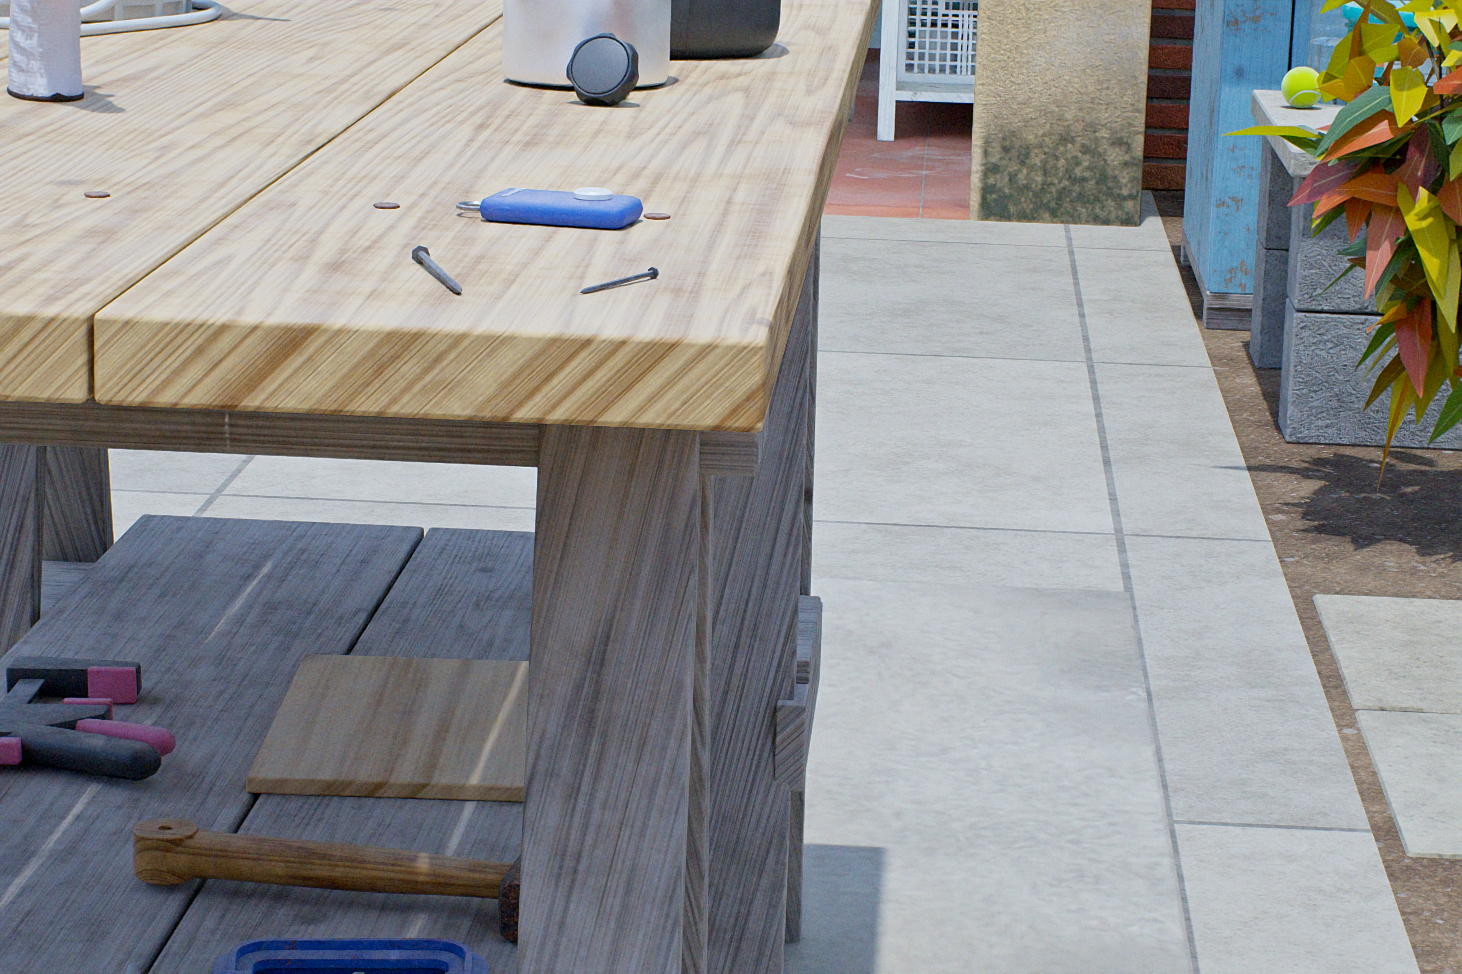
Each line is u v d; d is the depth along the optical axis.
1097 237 7.142
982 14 7.217
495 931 2.100
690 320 1.322
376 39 2.258
